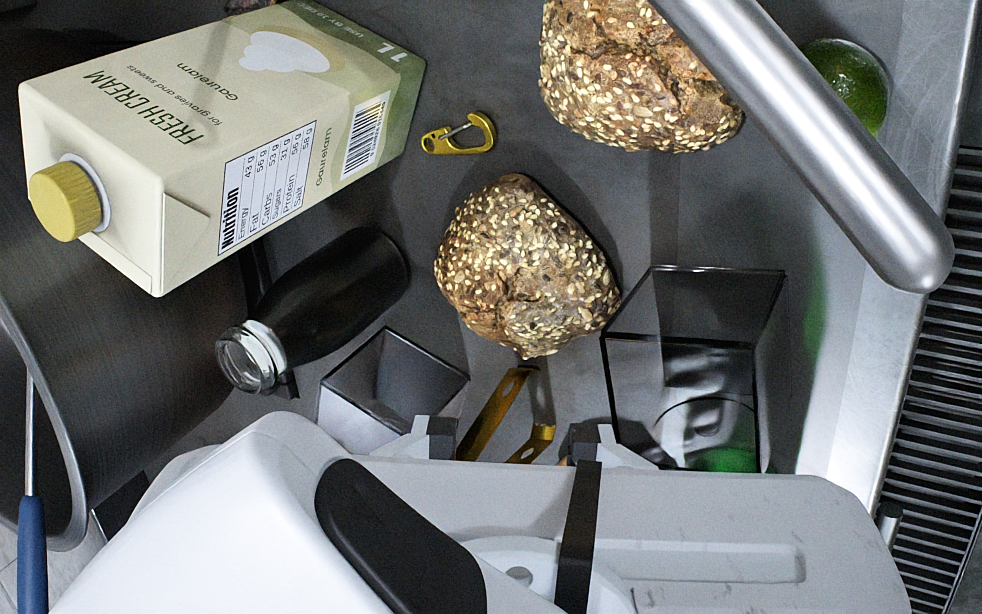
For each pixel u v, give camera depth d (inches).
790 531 7.66
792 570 7.21
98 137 12.29
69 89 13.00
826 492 8.36
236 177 13.61
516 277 17.28
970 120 39.18
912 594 55.27
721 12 7.16
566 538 6.59
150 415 20.29
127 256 13.34
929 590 54.01
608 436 10.33
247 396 28.25
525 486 8.40
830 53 11.64
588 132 15.13
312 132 14.98
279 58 15.73
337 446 4.53
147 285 13.35
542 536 7.54
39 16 24.39
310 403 26.32
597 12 13.66
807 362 16.20
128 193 12.43
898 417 15.79
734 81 7.34
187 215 12.87
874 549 7.35
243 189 14.00
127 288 18.57
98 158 12.44
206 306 20.86
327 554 3.77
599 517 7.87
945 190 13.25
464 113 17.76
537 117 16.85
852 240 7.35
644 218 16.66
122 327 18.54
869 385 15.68
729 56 7.23
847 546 7.39
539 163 17.37
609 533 7.61
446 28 16.94
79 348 17.57
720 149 15.07
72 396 17.60
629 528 7.70
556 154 17.04
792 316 15.90
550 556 6.42
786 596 6.68
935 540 52.22
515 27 16.09
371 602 3.75
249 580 3.84
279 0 18.78
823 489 8.42
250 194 14.29
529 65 16.35
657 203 16.33
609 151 16.35
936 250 6.82
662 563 7.31
